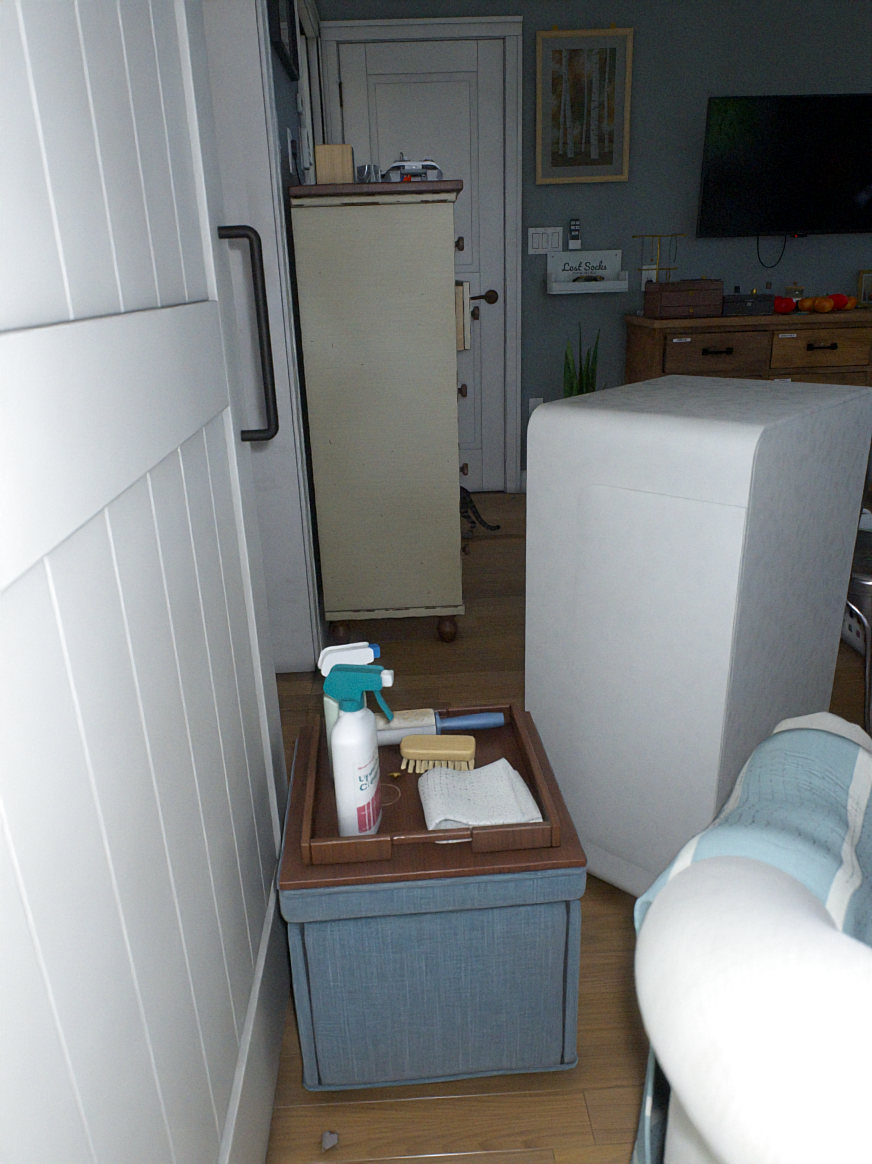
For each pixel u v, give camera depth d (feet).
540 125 12.182
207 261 3.366
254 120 6.374
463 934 3.493
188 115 3.177
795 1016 1.215
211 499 3.292
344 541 8.094
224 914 3.181
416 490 7.942
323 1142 3.649
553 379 13.574
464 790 3.749
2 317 1.598
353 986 3.545
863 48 12.050
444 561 8.210
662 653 4.243
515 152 12.323
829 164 12.036
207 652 3.112
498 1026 3.685
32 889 1.613
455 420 7.720
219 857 3.146
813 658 4.999
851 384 12.186
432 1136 3.681
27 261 1.719
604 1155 3.574
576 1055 3.866
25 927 1.576
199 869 2.851
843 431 4.475
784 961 1.353
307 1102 3.855
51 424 1.726
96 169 2.151
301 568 7.687
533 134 12.285
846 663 7.841
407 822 3.675
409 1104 3.828
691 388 4.826
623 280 12.736
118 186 2.322
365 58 11.858
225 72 6.252
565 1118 3.738
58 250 1.882
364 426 7.705
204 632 3.080
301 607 7.825
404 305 7.340
